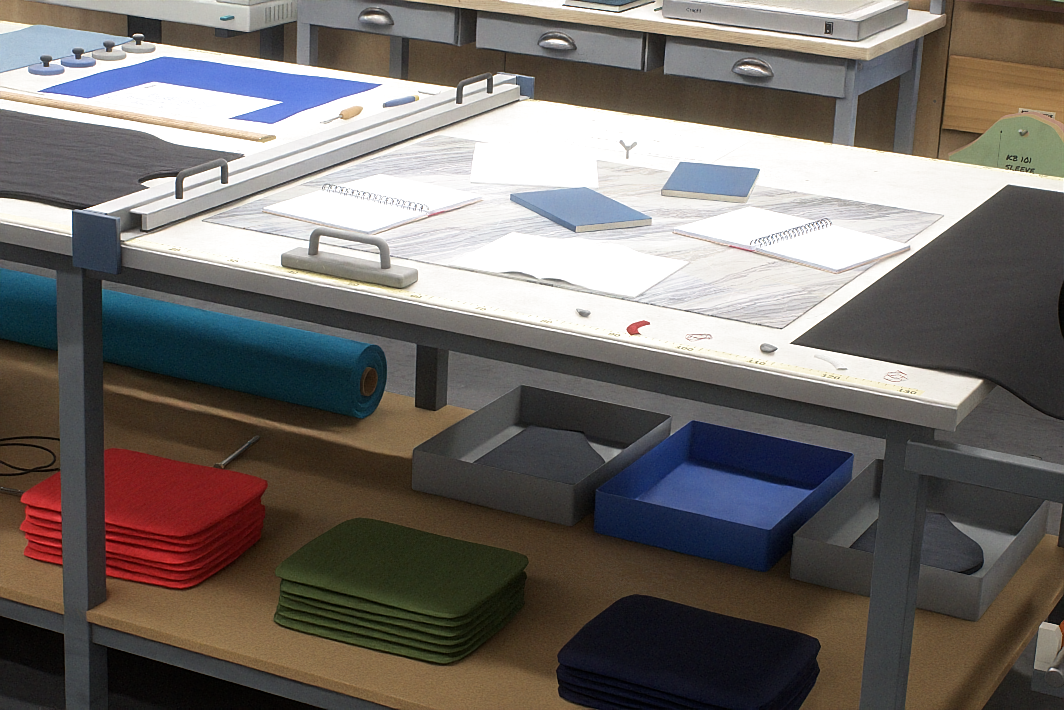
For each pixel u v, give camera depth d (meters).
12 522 3.887
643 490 4.146
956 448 2.769
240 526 3.767
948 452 2.765
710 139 4.096
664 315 3.040
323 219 3.395
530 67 6.034
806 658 3.364
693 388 2.981
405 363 5.564
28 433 4.303
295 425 4.413
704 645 3.383
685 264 3.265
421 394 4.534
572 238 3.346
